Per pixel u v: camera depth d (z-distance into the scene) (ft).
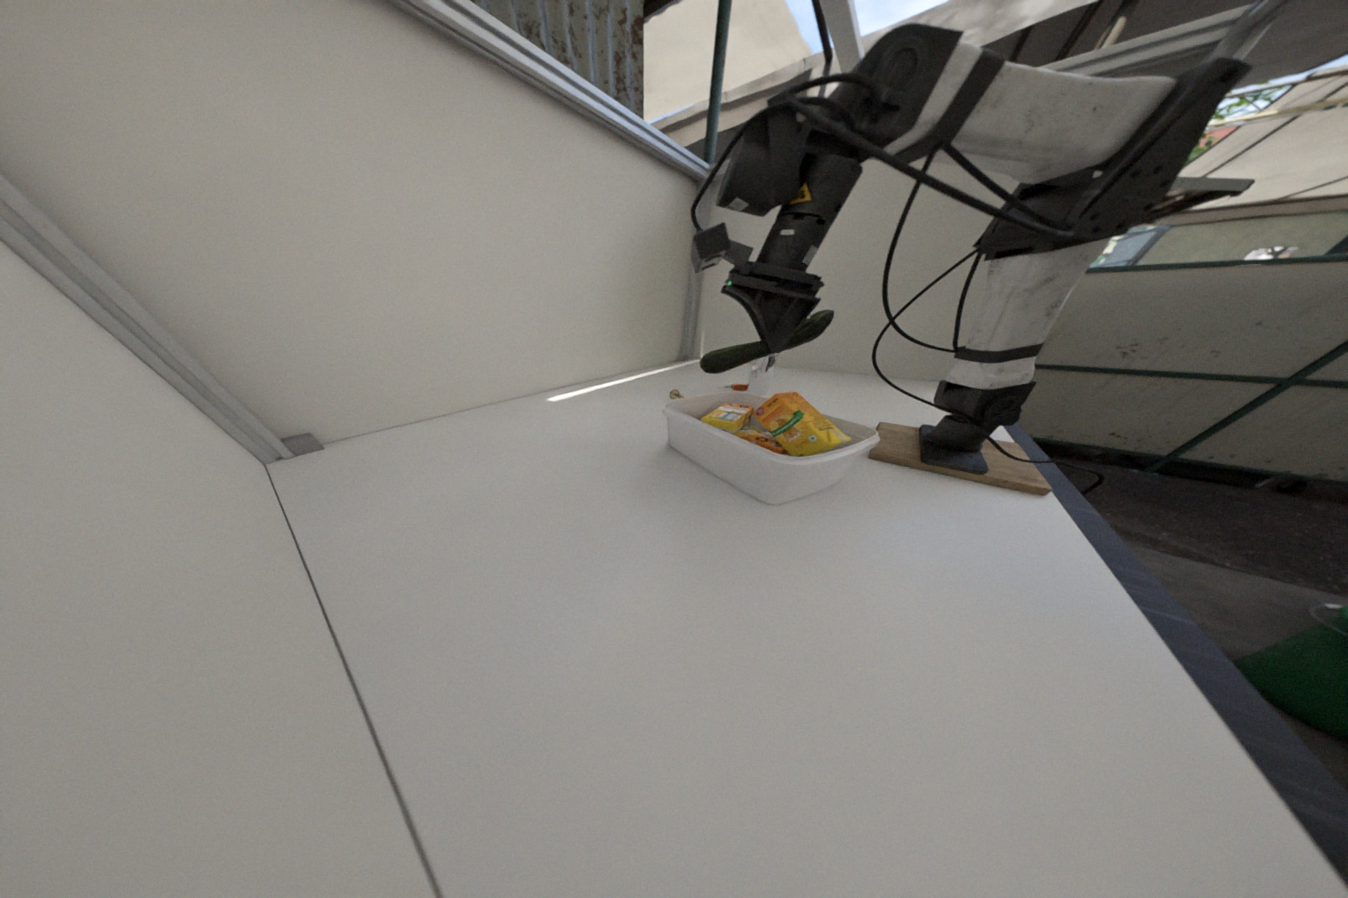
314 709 0.502
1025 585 0.867
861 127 0.763
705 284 4.052
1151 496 4.652
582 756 0.547
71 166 1.043
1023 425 5.835
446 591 0.874
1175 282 4.175
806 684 0.647
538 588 0.879
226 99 1.197
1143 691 0.627
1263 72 5.434
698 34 4.070
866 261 3.015
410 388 2.104
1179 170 0.793
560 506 1.244
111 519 0.455
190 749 0.308
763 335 1.272
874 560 0.959
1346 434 4.086
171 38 1.077
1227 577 3.280
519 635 0.753
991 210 0.664
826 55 4.500
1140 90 0.733
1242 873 0.427
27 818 0.200
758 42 4.263
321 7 1.266
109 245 1.146
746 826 0.471
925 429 1.777
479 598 0.851
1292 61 5.152
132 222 1.160
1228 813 0.477
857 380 3.268
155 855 0.233
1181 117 0.729
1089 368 4.992
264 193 1.349
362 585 0.897
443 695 0.637
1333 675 2.011
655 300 3.695
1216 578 3.270
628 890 0.421
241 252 1.368
